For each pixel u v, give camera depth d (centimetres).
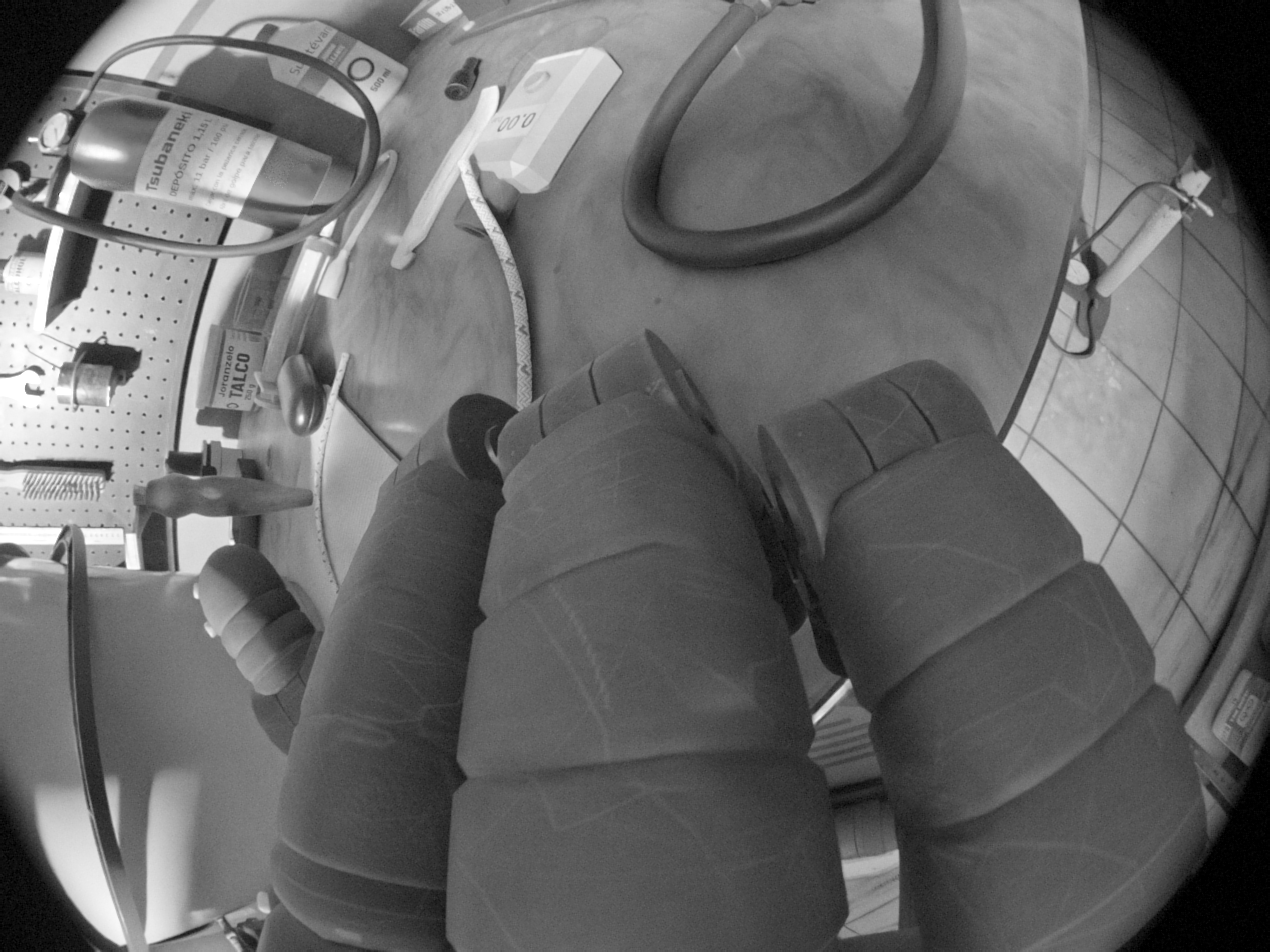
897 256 7.8
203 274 28.4
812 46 8.0
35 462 15.8
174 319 28.0
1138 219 32.6
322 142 30.5
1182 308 29.2
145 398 28.9
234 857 9.2
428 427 16.3
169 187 13.3
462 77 16.5
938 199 7.0
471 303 15.3
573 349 12.6
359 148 27.8
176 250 14.2
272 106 22.5
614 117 12.1
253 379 32.0
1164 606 37.1
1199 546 30.4
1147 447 43.0
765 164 9.4
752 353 9.8
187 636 13.4
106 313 19.6
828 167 8.4
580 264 12.6
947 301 7.2
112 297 19.4
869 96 7.4
